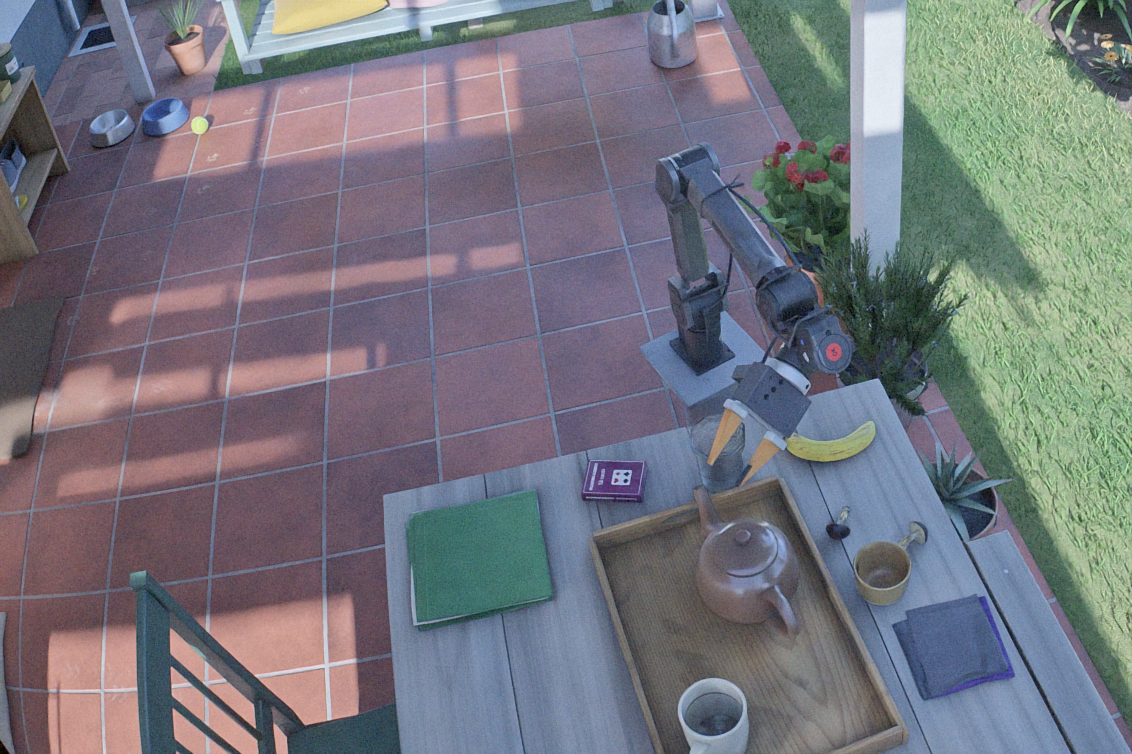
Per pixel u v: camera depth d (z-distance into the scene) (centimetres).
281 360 277.3
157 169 351.4
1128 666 208.2
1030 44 423.3
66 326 282.6
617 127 373.8
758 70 405.8
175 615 125.4
